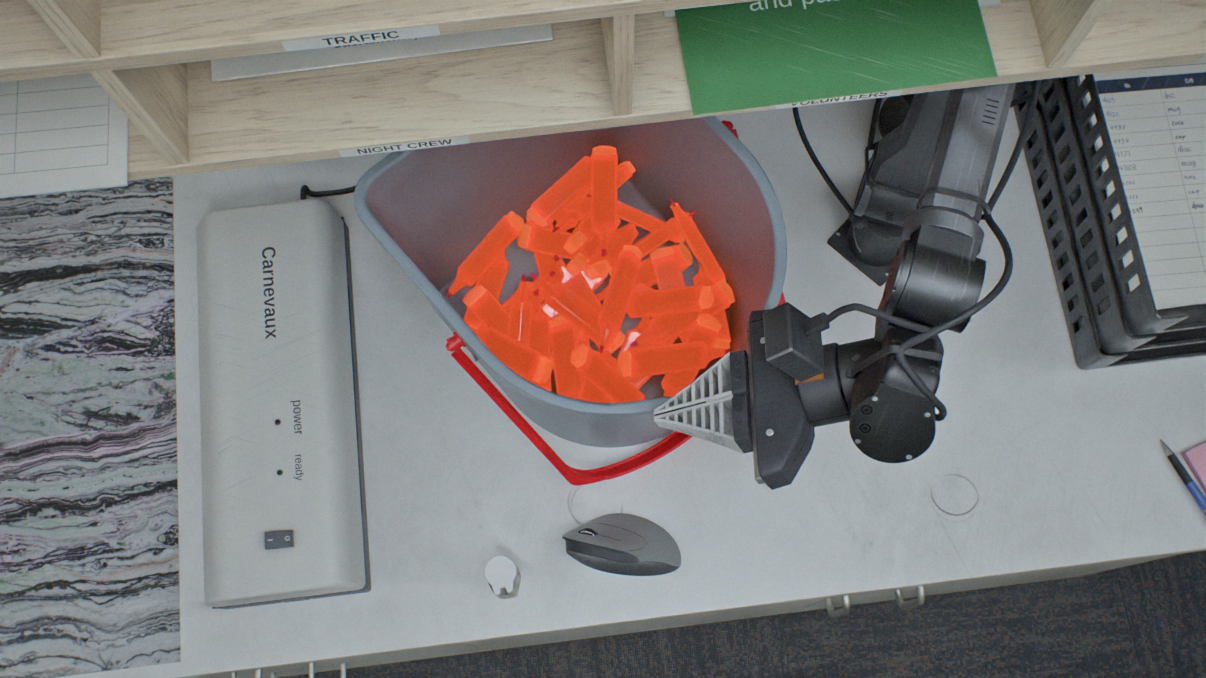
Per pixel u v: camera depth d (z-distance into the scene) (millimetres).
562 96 802
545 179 1224
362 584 1120
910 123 1063
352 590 1119
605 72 807
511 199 1205
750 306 1097
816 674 2013
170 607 1157
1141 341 1115
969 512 1184
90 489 1190
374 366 1228
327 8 661
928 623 2037
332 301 1160
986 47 809
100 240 1268
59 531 1178
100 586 1163
